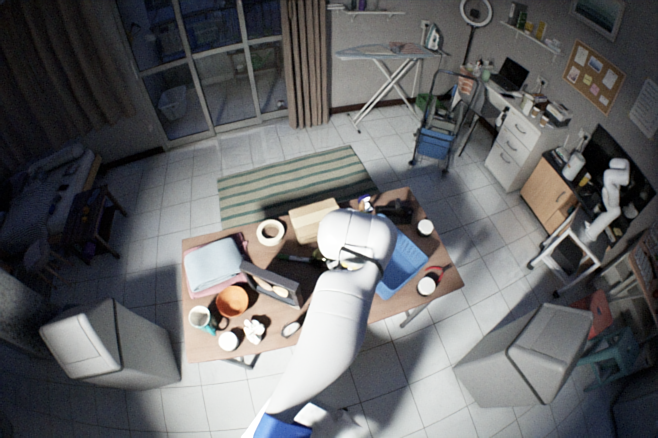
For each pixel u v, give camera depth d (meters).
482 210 2.054
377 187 2.262
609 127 1.228
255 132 2.819
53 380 1.145
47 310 1.373
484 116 2.147
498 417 1.046
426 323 1.527
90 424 1.007
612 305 1.221
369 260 0.306
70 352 0.747
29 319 1.143
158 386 1.249
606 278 1.374
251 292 0.985
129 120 2.310
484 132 2.742
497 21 2.046
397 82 2.844
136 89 2.110
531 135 1.687
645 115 0.838
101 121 2.088
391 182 2.292
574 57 1.352
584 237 1.179
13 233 1.525
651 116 0.782
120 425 1.062
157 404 1.208
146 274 1.805
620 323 1.095
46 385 1.097
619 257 1.187
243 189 2.304
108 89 1.927
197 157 2.617
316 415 0.712
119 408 1.142
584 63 1.272
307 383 0.225
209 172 2.466
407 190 1.272
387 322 1.558
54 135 1.906
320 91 2.504
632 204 1.029
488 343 1.175
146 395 1.236
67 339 0.743
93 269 1.814
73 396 1.111
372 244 0.326
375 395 1.274
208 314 0.920
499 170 2.158
